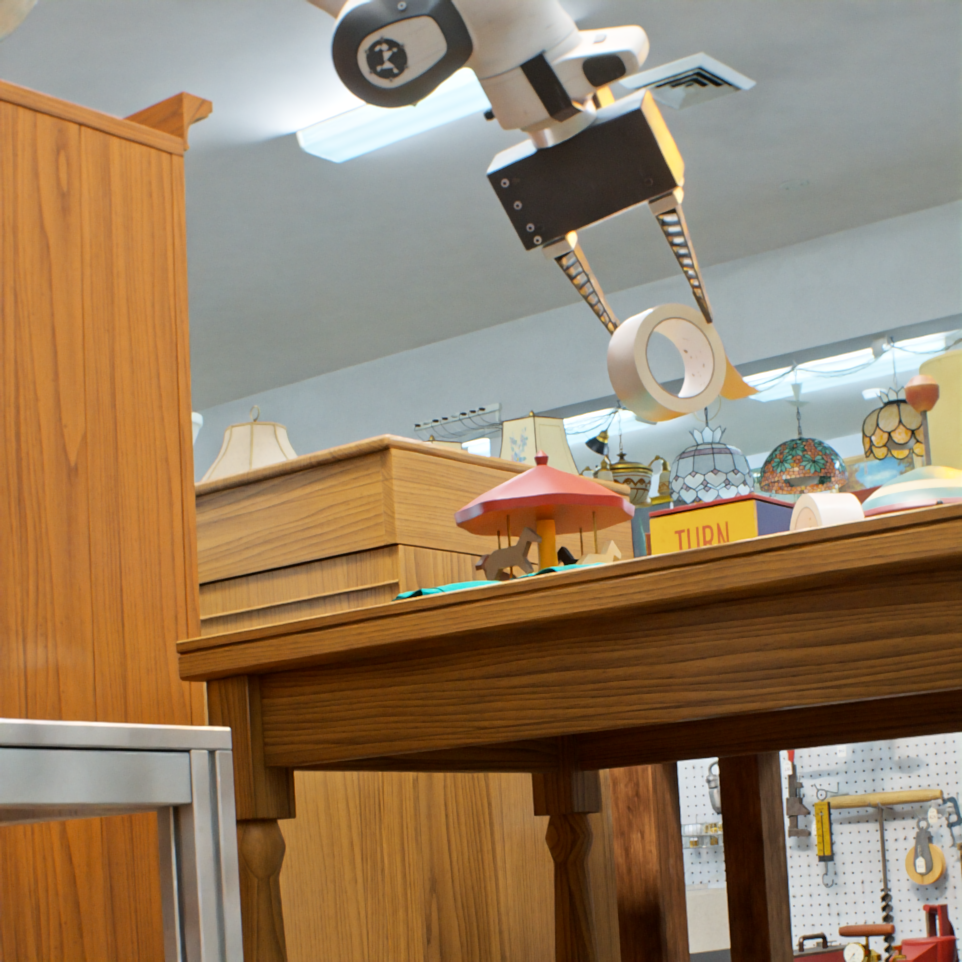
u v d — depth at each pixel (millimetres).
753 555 1509
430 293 9106
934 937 4423
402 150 7256
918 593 1463
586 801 2301
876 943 4797
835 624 1506
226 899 1338
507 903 2448
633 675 1620
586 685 1649
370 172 7465
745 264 8828
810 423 11468
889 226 8381
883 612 1481
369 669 1801
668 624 1600
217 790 1343
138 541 2006
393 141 6982
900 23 6338
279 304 9112
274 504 2471
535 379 9552
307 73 6477
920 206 8237
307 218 7942
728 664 1564
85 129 1993
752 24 6299
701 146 7404
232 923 1340
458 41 1423
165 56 6244
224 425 10897
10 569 1868
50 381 1929
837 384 10262
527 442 5471
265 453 6149
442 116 6773
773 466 8635
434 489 2410
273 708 1876
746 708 1553
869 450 8413
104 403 1985
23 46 6063
